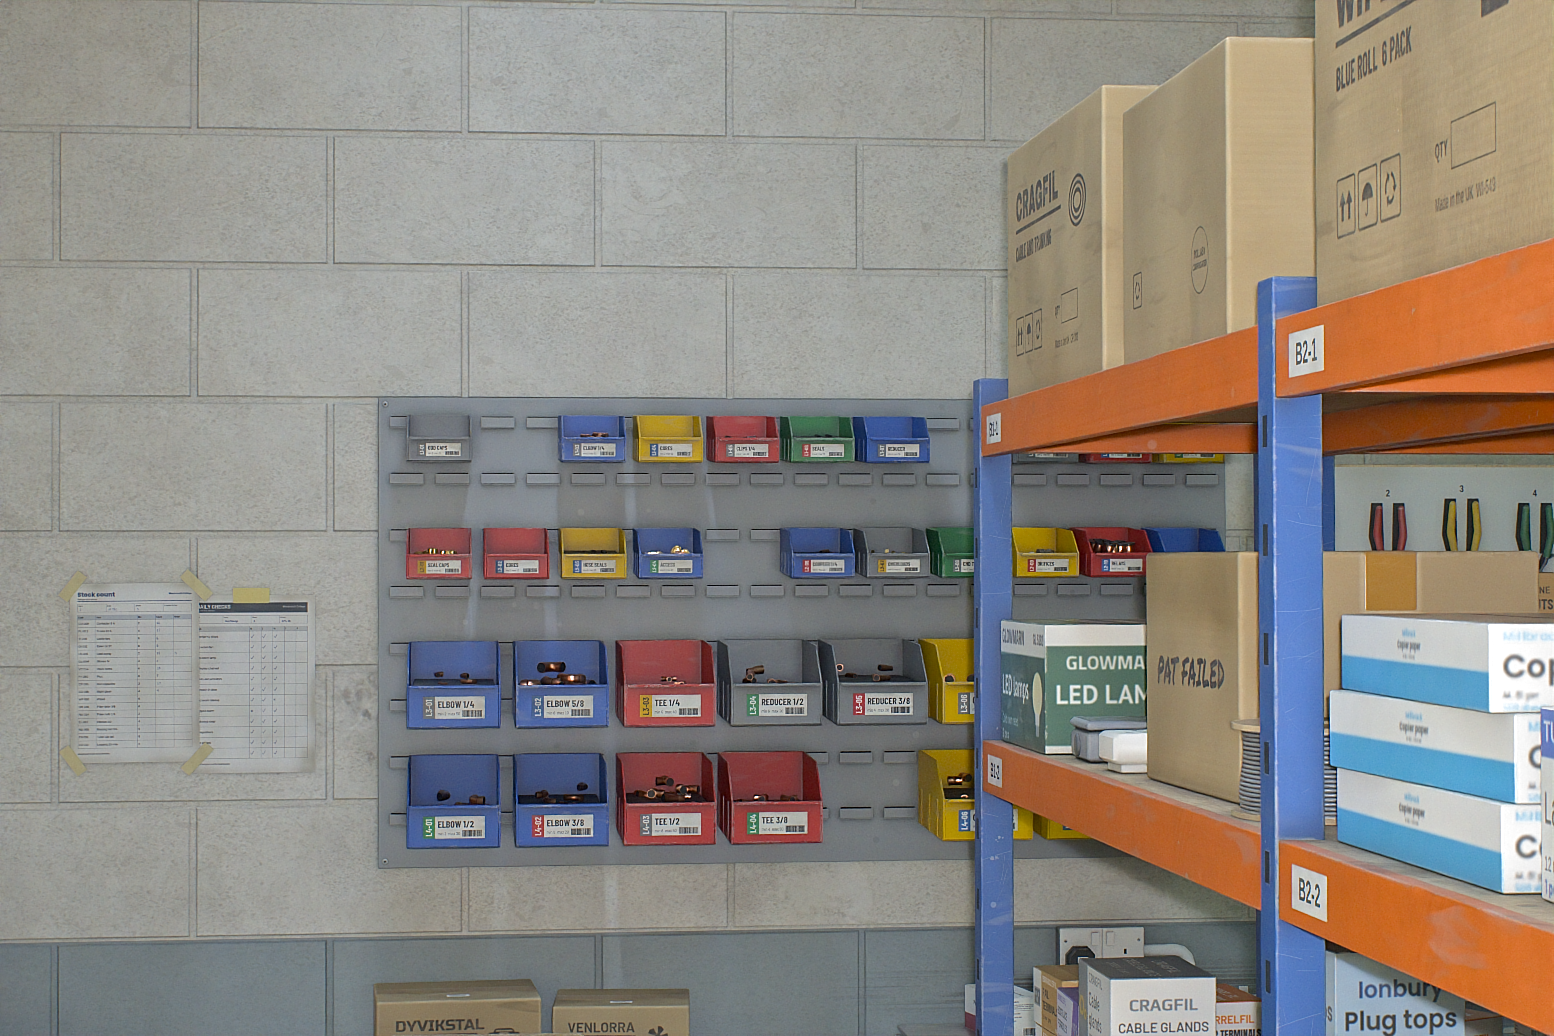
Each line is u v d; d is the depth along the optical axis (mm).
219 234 4567
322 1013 4561
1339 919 1753
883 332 4694
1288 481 1890
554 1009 4372
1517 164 1518
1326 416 2824
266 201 4577
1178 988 2508
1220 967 4741
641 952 4625
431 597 4583
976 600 2961
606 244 4642
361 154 4597
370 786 4578
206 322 4561
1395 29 1720
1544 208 1479
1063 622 2775
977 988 2955
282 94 4583
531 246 4627
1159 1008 2505
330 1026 4566
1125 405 2312
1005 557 2945
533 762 4583
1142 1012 2503
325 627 4574
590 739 4609
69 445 4531
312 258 4584
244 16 4578
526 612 4601
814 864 4663
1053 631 2713
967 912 4692
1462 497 4788
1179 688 2311
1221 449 2979
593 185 4641
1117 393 2340
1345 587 2161
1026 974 4701
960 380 4708
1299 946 1884
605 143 4645
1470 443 3012
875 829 4663
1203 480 4733
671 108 4659
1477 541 4771
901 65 4707
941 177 4711
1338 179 1834
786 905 4656
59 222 4540
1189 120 2230
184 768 4540
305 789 4566
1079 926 4697
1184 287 2247
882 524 4674
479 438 4598
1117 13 4755
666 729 4625
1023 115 4730
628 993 4504
